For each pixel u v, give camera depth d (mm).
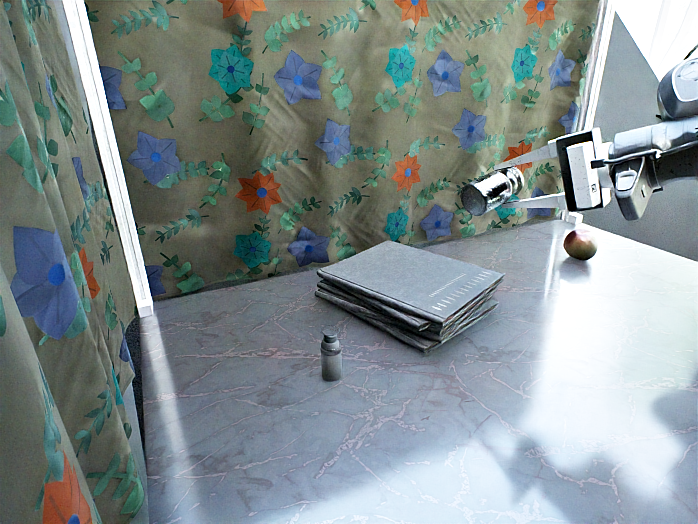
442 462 578
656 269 1097
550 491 536
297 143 1018
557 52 1240
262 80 924
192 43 866
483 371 746
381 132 1080
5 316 228
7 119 334
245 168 984
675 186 2656
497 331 857
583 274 1079
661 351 789
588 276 1068
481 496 531
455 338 837
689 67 607
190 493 542
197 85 898
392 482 551
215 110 928
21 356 239
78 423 422
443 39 1089
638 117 2806
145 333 872
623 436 612
